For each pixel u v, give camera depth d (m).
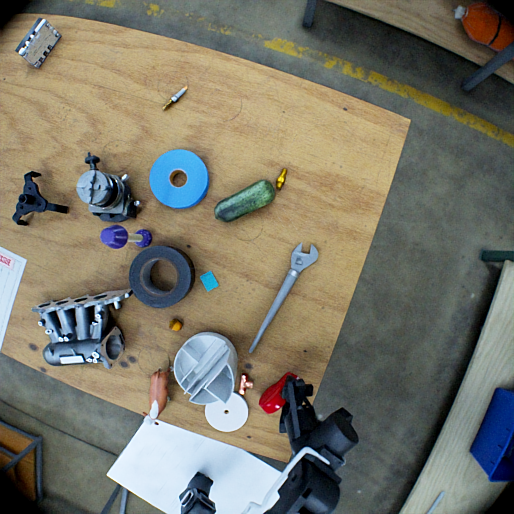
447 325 1.509
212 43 1.479
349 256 0.697
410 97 1.491
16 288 0.691
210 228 0.694
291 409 0.536
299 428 0.522
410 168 1.496
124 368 0.696
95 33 0.685
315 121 0.692
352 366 1.507
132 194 0.691
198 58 0.688
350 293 0.698
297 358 0.699
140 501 1.509
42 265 0.692
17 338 0.693
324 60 1.485
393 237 1.500
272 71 0.690
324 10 1.481
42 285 0.692
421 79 1.490
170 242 0.693
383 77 1.488
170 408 0.699
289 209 0.695
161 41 0.687
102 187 0.578
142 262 0.645
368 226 0.697
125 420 1.502
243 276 0.696
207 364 0.660
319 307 0.698
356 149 0.694
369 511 1.520
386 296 1.504
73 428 1.500
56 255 0.692
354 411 1.510
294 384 0.576
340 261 0.697
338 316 0.699
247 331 0.698
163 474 0.764
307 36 1.482
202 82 0.689
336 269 0.697
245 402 0.691
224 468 0.765
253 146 0.692
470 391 1.312
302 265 0.681
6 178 0.688
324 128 0.693
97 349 0.602
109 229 0.527
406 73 1.489
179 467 0.764
